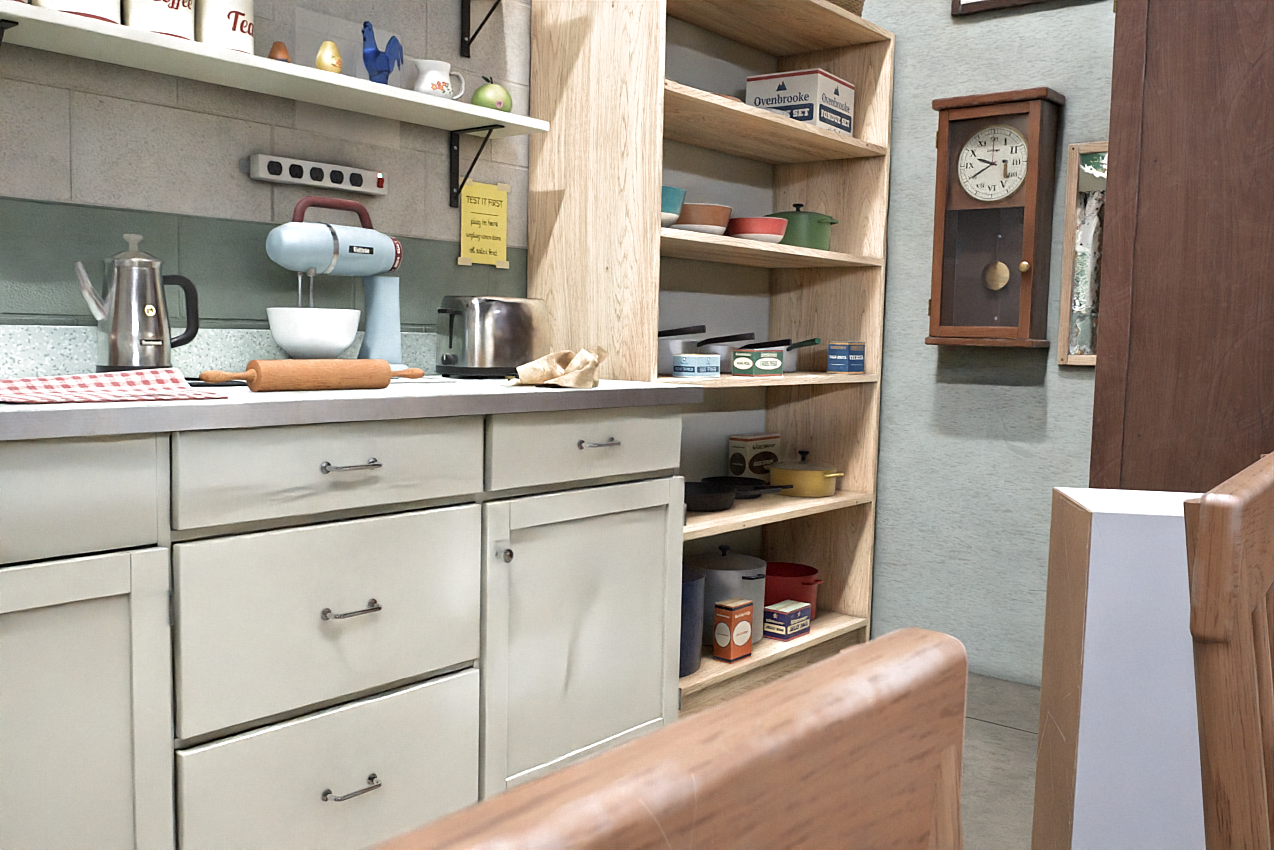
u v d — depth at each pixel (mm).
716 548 3629
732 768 206
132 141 2080
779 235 3181
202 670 1621
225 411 1584
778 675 3251
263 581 1688
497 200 2790
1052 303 3218
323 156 2401
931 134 3423
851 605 3626
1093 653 1695
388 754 1899
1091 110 3120
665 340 3064
